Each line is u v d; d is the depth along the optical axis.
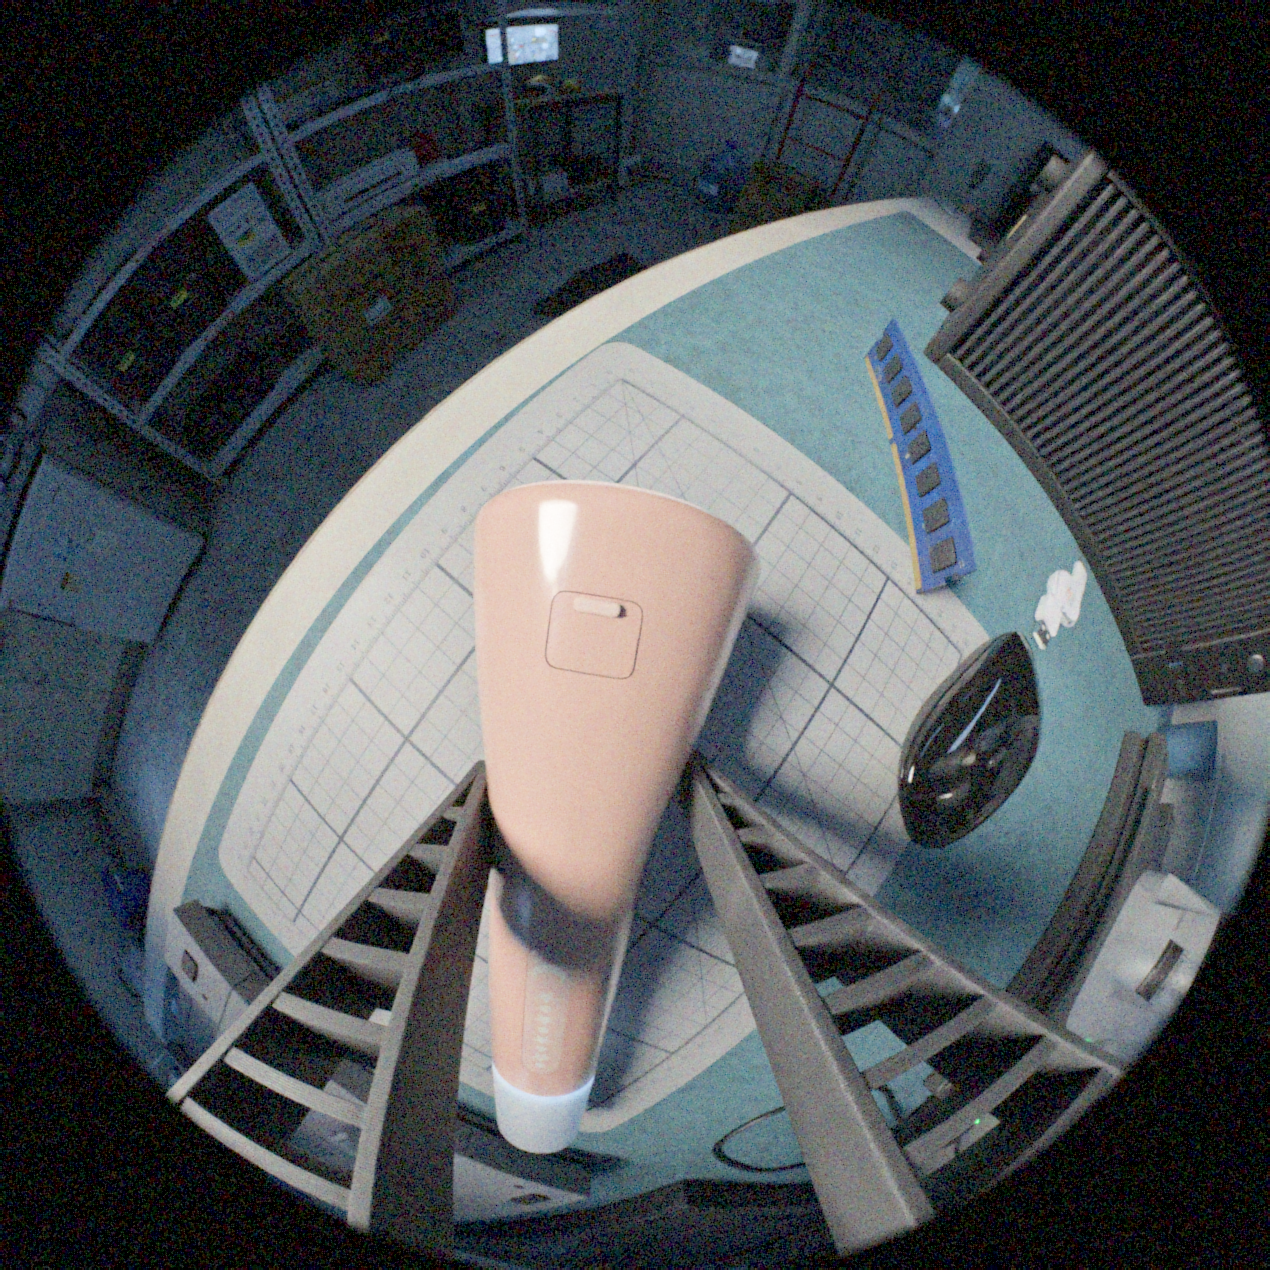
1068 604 0.131
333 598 0.116
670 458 0.130
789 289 0.160
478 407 0.134
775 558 0.126
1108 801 0.121
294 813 0.099
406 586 0.116
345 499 0.125
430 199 0.907
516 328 1.138
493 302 1.162
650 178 1.492
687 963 0.101
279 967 0.085
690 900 0.106
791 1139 0.080
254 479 0.977
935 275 0.195
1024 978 0.095
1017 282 0.087
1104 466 0.106
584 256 1.246
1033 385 0.118
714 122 0.943
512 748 0.064
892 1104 0.081
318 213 0.504
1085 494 0.137
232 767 0.100
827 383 0.147
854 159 0.803
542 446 0.127
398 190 0.641
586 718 0.060
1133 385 0.064
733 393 0.141
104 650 0.567
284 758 0.102
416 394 1.066
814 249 0.175
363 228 0.632
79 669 0.443
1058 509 0.152
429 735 0.109
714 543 0.061
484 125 0.705
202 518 0.904
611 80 0.708
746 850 0.062
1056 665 0.135
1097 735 0.132
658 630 0.060
